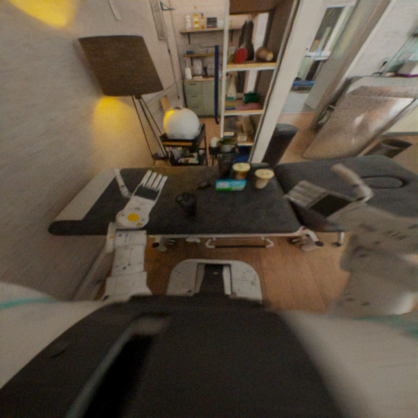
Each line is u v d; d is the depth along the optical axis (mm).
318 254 1161
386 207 581
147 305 85
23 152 649
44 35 712
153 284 1057
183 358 51
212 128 3158
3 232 597
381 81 1416
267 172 647
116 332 61
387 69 2051
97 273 1021
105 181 823
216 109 1879
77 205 697
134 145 1490
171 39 2450
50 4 732
